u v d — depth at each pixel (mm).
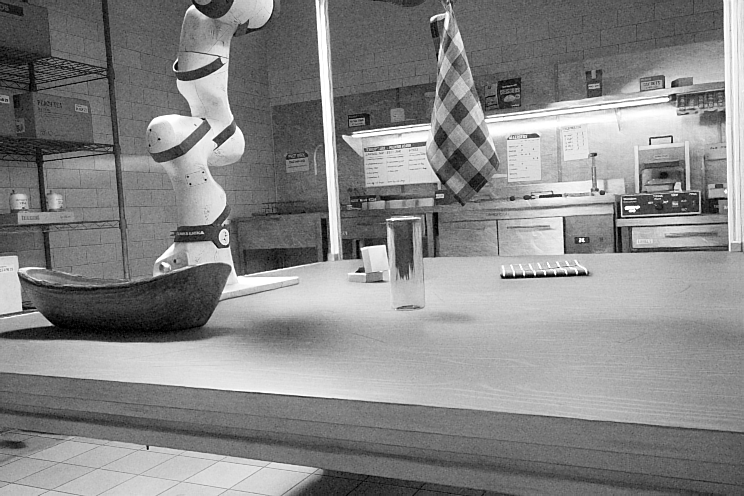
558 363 676
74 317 1069
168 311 1010
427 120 4209
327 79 2392
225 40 1497
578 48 4107
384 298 1269
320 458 617
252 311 1192
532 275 1478
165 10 4145
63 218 2870
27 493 2303
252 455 651
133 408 717
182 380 695
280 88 5066
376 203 4201
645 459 492
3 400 810
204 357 808
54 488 2332
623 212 3550
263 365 744
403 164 4655
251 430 663
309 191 5018
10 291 2674
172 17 4199
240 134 1612
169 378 708
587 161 4129
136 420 731
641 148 3759
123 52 3835
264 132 5048
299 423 624
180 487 2271
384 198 4731
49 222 2806
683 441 471
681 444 472
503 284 1387
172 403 678
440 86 1084
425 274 1702
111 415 747
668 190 3476
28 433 2989
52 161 3399
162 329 1028
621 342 759
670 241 3478
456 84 1061
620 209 3781
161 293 999
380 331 916
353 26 4759
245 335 946
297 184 5060
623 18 3984
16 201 2702
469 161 1054
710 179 3844
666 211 3459
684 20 3845
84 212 3565
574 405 534
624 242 3577
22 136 2796
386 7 4638
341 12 4792
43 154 3279
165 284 994
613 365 656
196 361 787
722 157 3777
